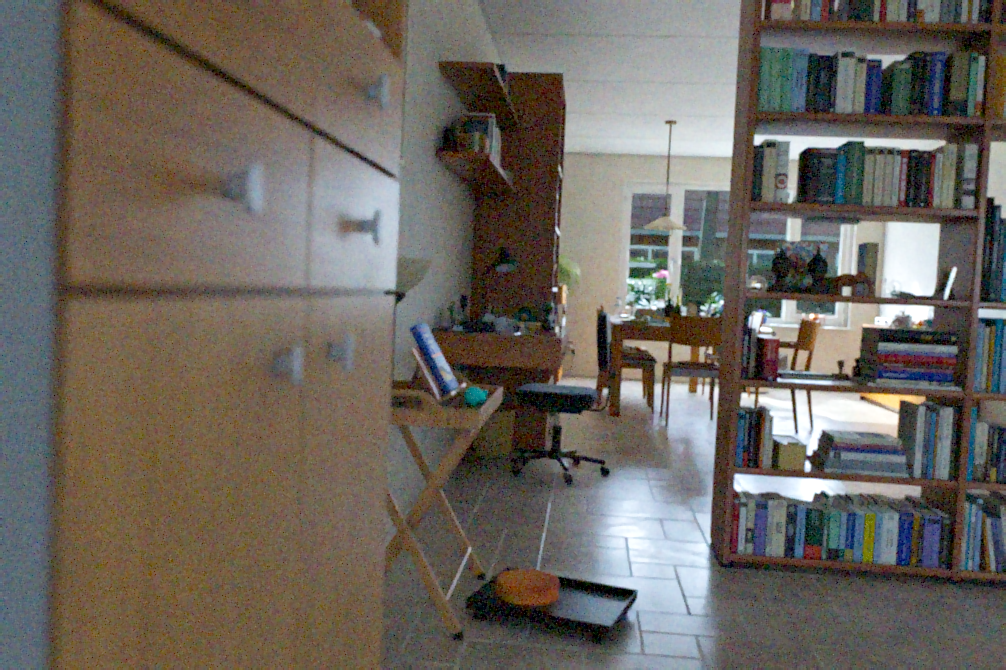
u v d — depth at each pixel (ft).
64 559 1.636
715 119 25.924
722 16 16.452
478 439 16.565
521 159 17.000
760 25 10.126
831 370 32.801
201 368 2.163
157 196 1.902
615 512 12.914
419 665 7.412
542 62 20.356
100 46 1.658
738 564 10.649
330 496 3.338
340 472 3.461
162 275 1.942
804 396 30.130
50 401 1.600
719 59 19.413
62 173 1.601
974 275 10.030
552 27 17.622
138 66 1.797
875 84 10.079
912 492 15.265
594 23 17.235
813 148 10.170
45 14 1.530
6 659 1.513
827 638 8.423
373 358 3.903
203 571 2.234
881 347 10.204
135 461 1.865
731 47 18.447
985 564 10.250
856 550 10.356
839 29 10.102
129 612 1.872
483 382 17.275
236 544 2.441
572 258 33.527
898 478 10.229
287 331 2.768
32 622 1.580
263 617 2.683
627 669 7.520
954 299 10.268
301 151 2.815
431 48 12.018
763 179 10.249
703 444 19.281
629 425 21.589
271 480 2.692
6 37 1.433
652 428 21.272
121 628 1.842
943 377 10.158
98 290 1.796
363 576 3.921
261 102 2.584
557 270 19.448
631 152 32.621
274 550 2.750
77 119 1.598
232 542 2.412
